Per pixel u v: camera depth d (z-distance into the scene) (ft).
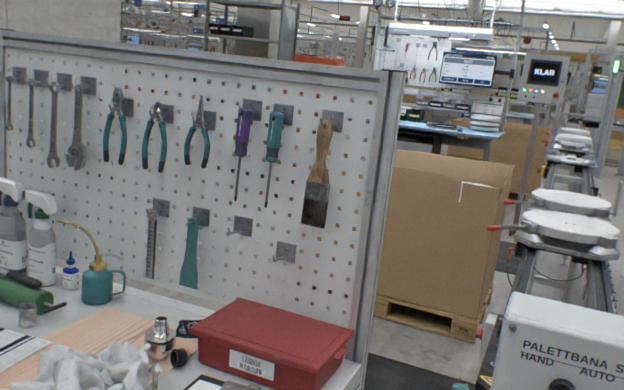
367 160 4.016
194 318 4.711
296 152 4.219
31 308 4.297
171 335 4.026
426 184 11.344
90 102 4.888
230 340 3.856
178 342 4.293
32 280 4.526
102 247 5.107
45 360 3.712
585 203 8.799
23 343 4.059
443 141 21.596
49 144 5.146
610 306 5.641
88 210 5.098
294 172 4.253
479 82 20.819
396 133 3.986
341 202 4.145
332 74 4.034
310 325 4.176
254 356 3.830
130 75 4.682
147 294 5.077
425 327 11.811
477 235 11.122
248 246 4.517
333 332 4.106
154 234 4.728
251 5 24.911
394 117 3.872
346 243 4.184
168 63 4.499
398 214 11.664
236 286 4.624
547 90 19.211
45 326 4.359
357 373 4.196
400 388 9.559
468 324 11.453
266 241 4.445
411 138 21.351
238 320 4.142
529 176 24.736
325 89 4.051
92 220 5.100
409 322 11.961
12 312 4.523
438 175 11.224
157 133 4.675
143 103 4.679
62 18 18.343
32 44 5.003
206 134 4.358
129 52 4.672
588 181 13.125
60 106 5.023
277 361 3.723
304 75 4.074
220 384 3.807
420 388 9.625
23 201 5.388
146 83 4.635
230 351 3.904
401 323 12.001
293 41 24.258
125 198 4.916
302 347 3.849
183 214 4.710
